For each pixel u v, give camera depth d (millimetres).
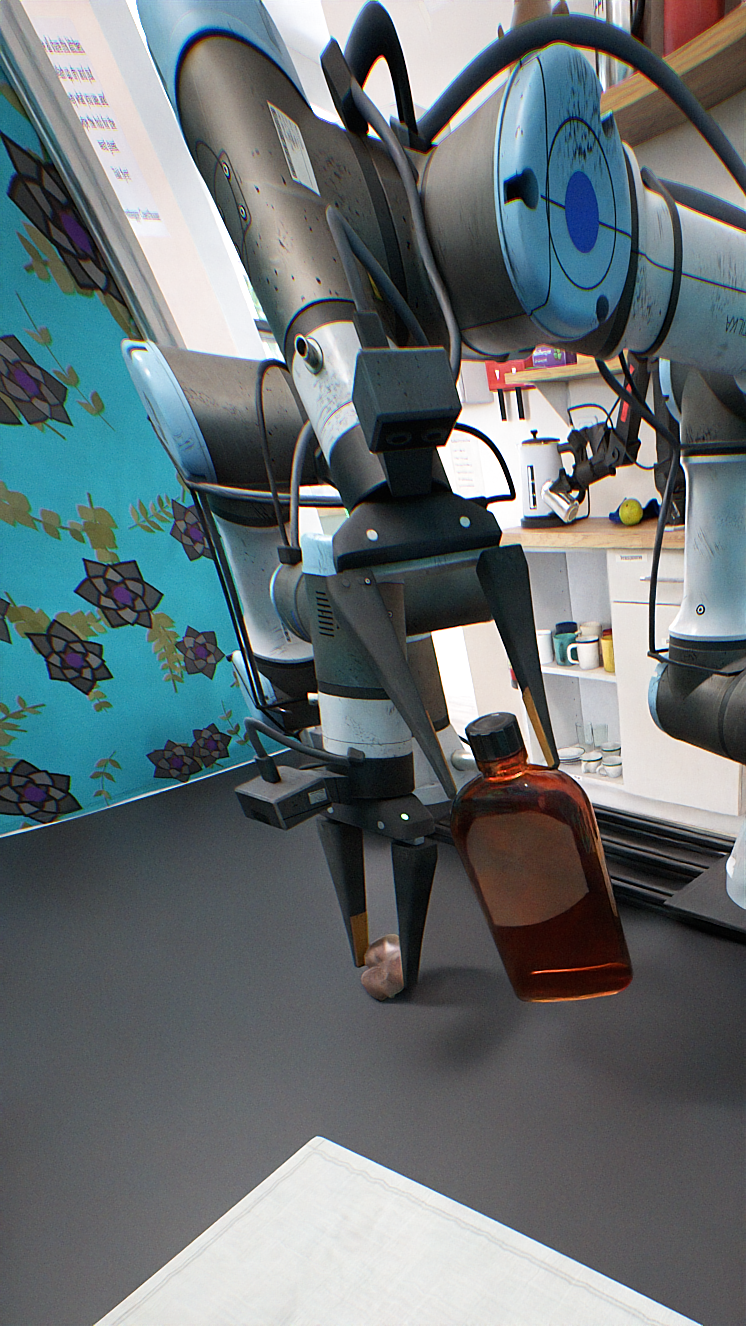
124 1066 623
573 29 514
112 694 1069
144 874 912
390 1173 508
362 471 441
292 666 817
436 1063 595
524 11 2105
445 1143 526
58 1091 605
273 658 807
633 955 699
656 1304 419
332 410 441
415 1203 486
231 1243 474
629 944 715
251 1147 539
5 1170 544
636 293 433
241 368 666
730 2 2017
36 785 1035
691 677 686
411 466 430
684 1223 460
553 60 376
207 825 1023
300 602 547
